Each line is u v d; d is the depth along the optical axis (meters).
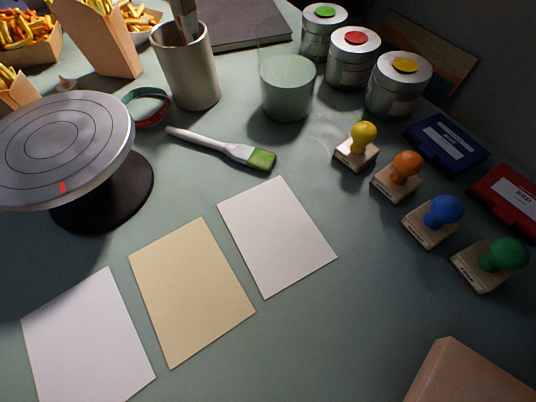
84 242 0.344
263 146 0.423
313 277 0.315
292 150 0.418
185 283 0.313
